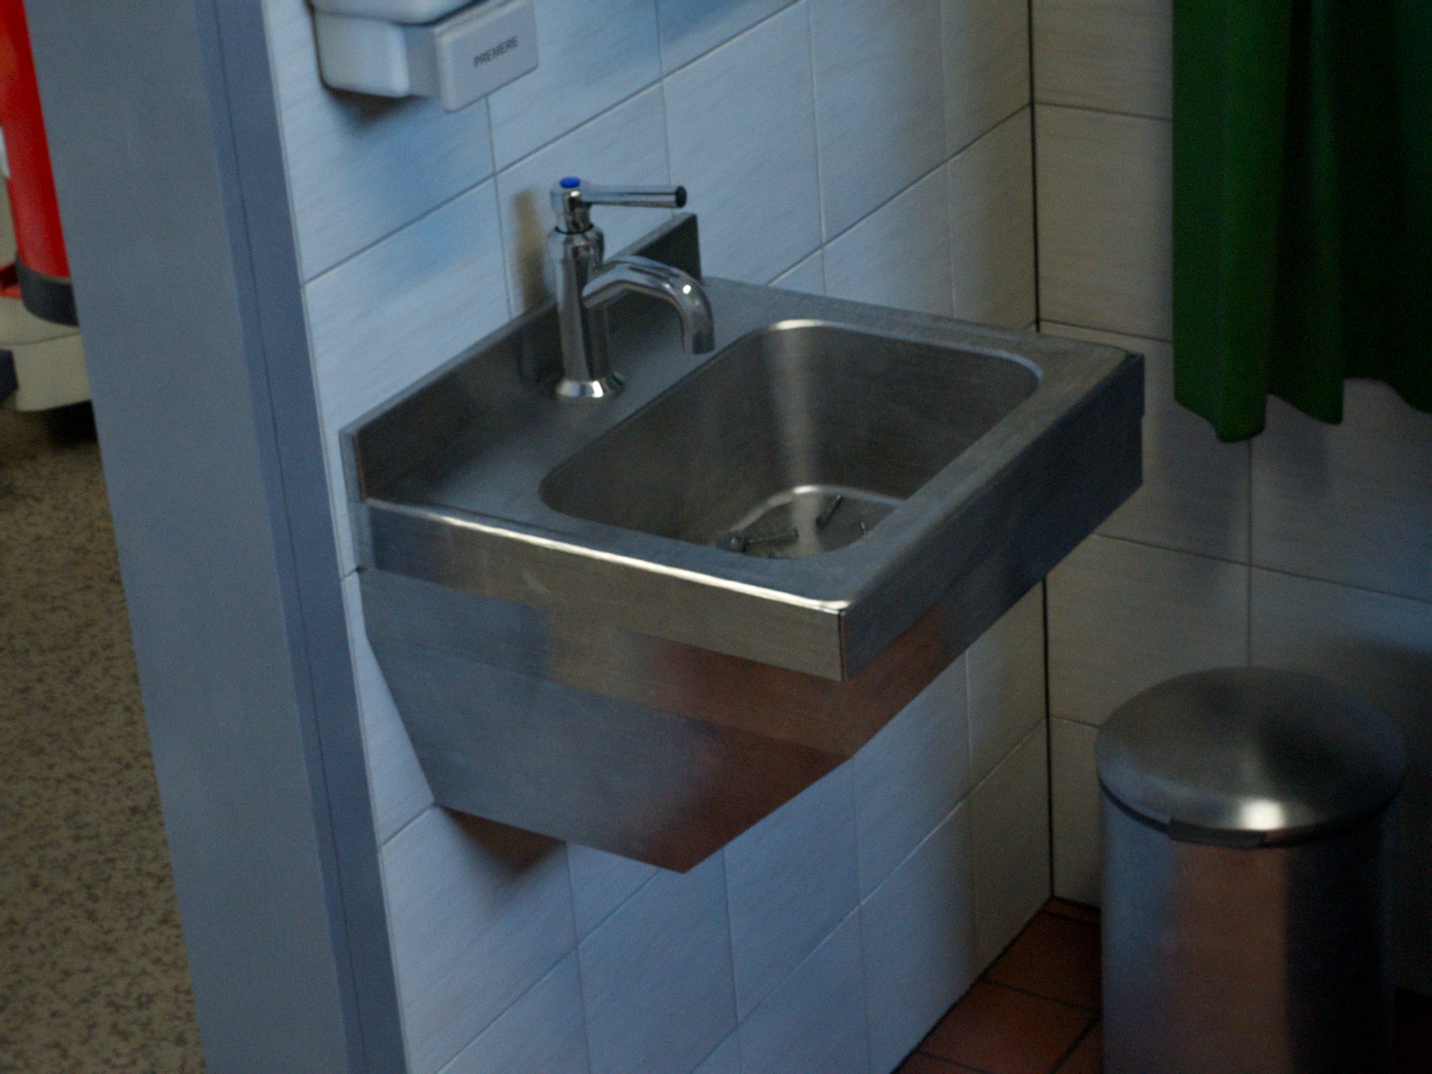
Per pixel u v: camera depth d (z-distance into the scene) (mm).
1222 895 2565
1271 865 2545
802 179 2439
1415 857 2861
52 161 1925
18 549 3940
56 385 4093
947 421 2197
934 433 2206
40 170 2046
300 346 1950
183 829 2126
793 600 1865
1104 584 2917
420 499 2017
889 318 2220
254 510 1959
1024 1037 2907
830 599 1858
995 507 1991
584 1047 2406
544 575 1962
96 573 3867
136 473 2002
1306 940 2581
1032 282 2812
